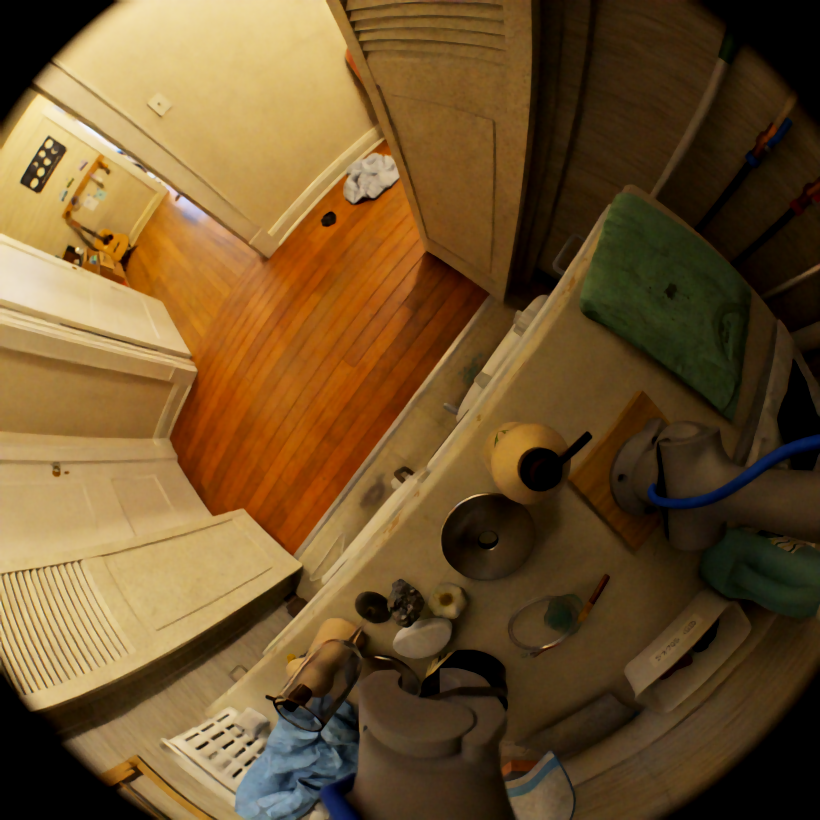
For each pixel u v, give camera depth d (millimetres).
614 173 472
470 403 663
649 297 295
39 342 554
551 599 294
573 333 332
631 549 282
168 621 556
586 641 275
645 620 255
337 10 218
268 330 1522
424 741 60
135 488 1144
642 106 252
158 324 1554
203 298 1719
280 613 1130
